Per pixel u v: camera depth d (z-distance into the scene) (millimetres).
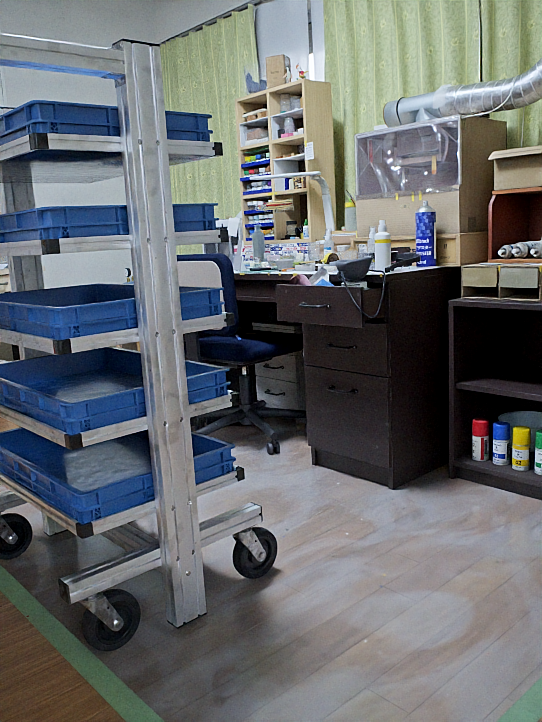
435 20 2520
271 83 2814
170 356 1326
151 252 1272
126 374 1820
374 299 1994
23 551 1811
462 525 1849
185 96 3727
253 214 3092
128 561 1358
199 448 1634
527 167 2012
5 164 1325
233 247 3258
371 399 2111
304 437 2729
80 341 1234
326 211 2747
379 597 1513
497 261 2115
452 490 2099
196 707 1187
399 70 2632
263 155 2904
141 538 1558
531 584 1525
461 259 2127
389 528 1859
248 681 1251
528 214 2266
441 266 2188
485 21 2334
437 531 1823
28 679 1288
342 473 2302
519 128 2307
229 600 1537
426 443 2230
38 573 1712
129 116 1206
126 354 1827
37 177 1614
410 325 2096
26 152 1178
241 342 2568
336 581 1594
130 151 1223
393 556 1699
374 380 2088
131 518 1352
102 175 1668
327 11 2861
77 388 1678
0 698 1235
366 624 1412
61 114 1180
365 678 1239
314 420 2329
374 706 1164
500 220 2145
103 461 1670
